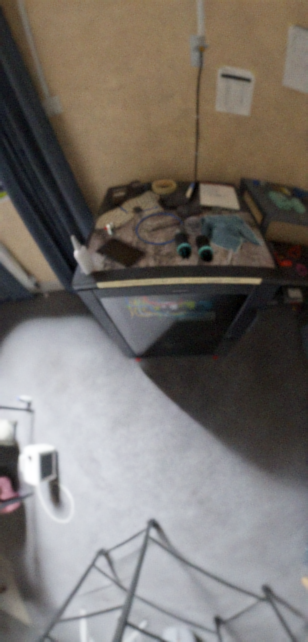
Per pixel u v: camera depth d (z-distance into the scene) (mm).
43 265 1295
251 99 355
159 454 1015
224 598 409
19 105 268
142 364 1264
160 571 605
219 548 673
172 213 584
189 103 417
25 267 1287
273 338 1270
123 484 935
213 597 429
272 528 688
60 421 1119
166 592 492
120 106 424
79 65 224
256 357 1225
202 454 996
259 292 520
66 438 1069
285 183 698
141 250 520
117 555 676
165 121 498
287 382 1129
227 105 404
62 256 1057
